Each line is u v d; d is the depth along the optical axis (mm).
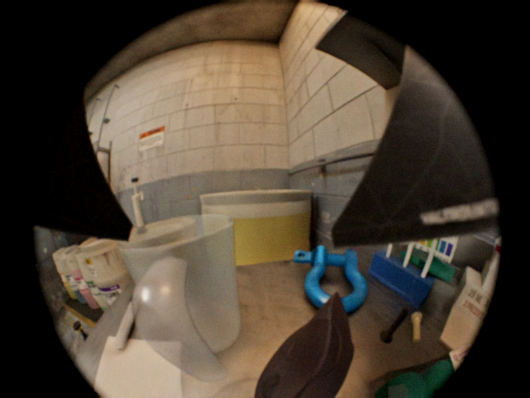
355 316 116
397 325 67
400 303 109
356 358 69
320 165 554
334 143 478
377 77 116
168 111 656
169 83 529
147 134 668
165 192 877
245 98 777
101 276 377
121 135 566
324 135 527
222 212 466
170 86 550
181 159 836
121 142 593
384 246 283
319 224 714
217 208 473
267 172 1016
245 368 75
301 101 621
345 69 222
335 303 61
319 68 338
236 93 744
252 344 100
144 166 758
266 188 1052
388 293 134
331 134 478
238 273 221
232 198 439
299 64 457
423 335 51
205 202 509
